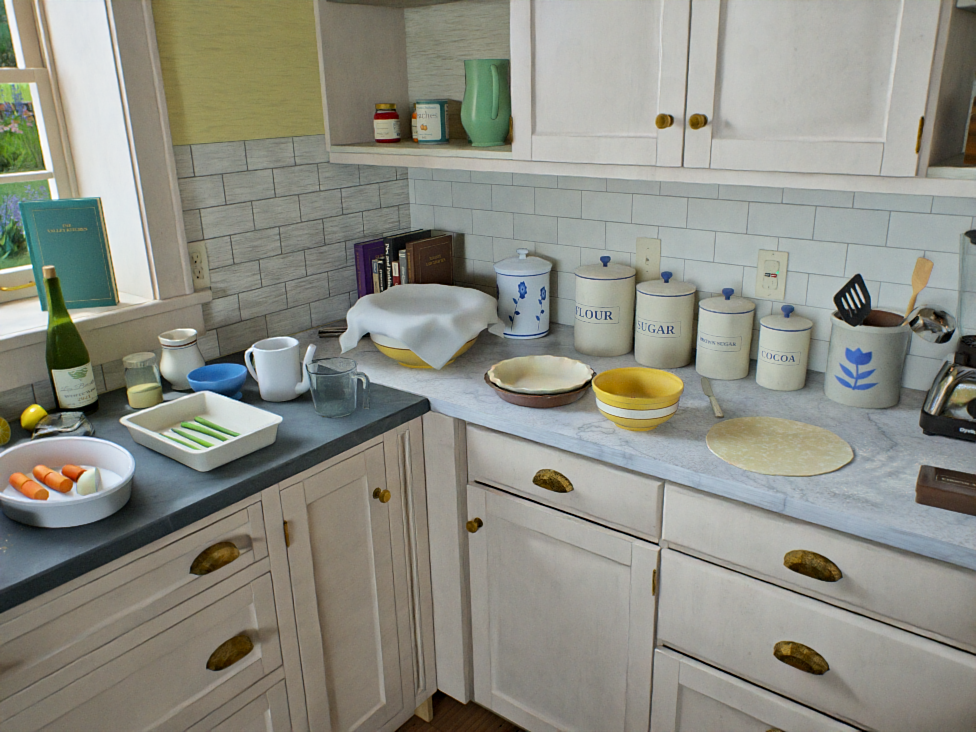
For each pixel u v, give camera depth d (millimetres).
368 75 2265
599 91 1639
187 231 1937
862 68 1334
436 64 2305
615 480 1545
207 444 1523
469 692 2006
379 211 2426
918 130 1301
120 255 1939
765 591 1410
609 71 1614
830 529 1318
